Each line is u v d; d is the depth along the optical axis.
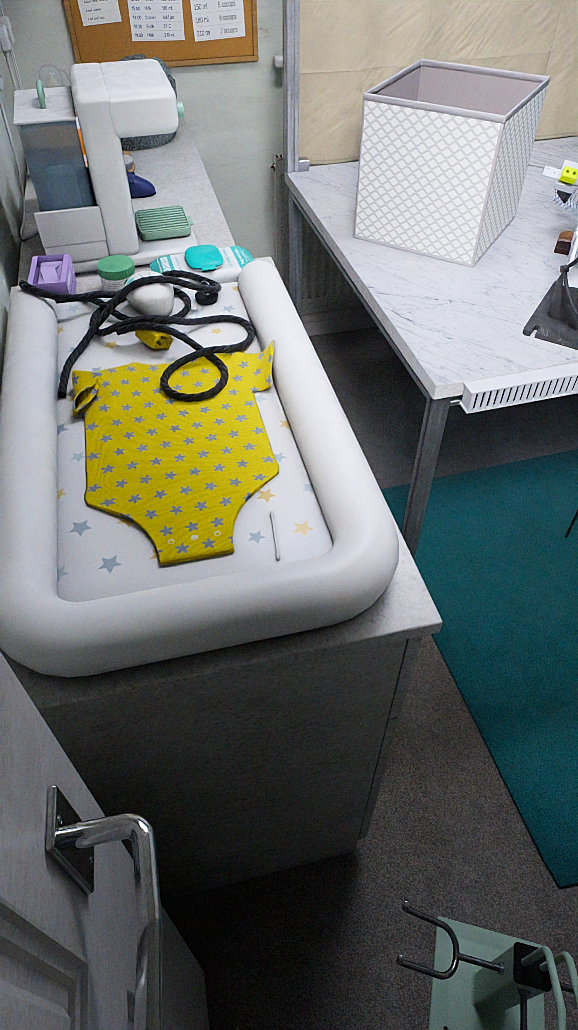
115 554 0.741
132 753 0.793
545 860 1.341
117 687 0.661
